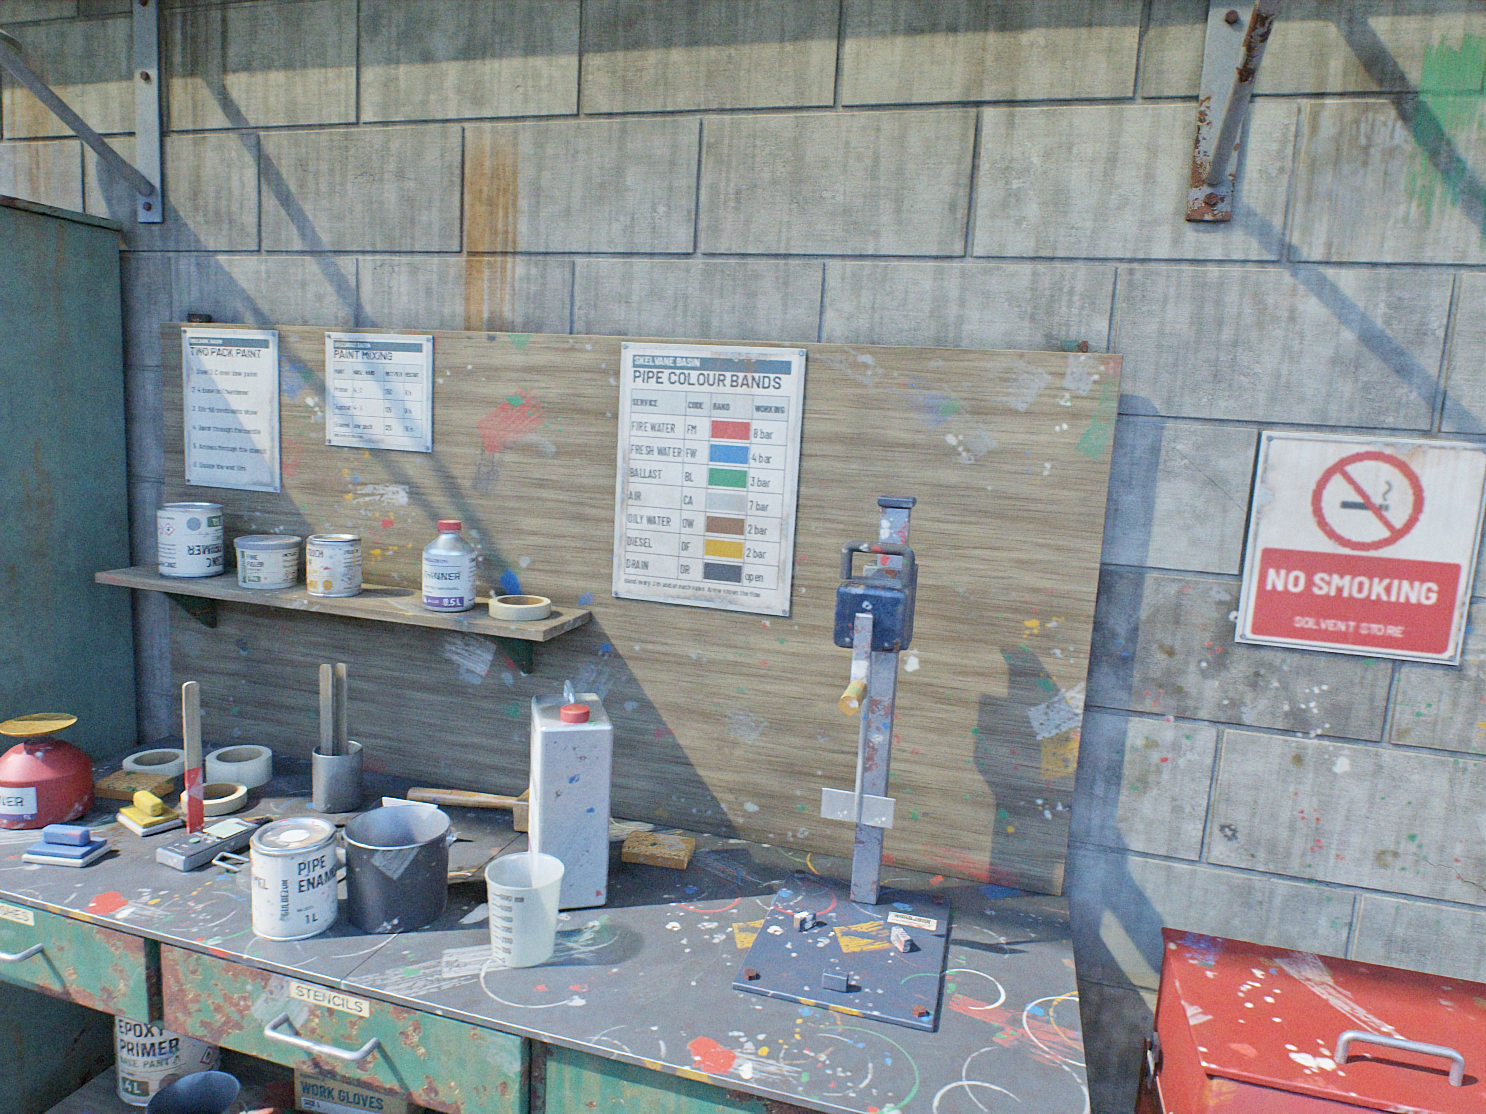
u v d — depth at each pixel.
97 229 1.859
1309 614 1.411
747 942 1.345
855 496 1.539
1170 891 1.523
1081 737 1.532
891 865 1.601
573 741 1.362
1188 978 1.270
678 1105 1.109
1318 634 1.411
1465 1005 1.236
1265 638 1.432
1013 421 1.457
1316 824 1.450
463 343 1.699
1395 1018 1.201
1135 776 1.516
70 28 1.907
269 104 1.799
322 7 1.742
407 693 1.827
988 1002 1.234
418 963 1.248
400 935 1.310
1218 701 1.467
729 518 1.598
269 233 1.835
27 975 1.368
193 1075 1.716
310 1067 1.238
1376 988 1.267
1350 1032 1.102
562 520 1.689
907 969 1.282
